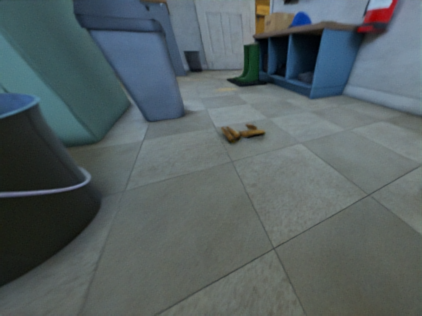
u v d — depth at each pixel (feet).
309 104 3.361
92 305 0.685
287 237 0.950
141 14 1.681
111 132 2.091
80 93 1.796
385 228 1.009
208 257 0.851
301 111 2.958
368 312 0.681
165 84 2.196
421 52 2.619
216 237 0.943
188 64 7.656
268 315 0.668
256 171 1.465
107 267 0.805
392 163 1.607
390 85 3.149
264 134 2.117
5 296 0.705
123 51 1.804
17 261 0.719
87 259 0.833
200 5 6.808
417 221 1.055
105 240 0.917
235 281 0.765
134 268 0.803
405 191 1.283
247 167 1.513
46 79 1.420
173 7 6.881
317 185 1.324
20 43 1.274
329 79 3.631
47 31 1.588
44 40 1.518
